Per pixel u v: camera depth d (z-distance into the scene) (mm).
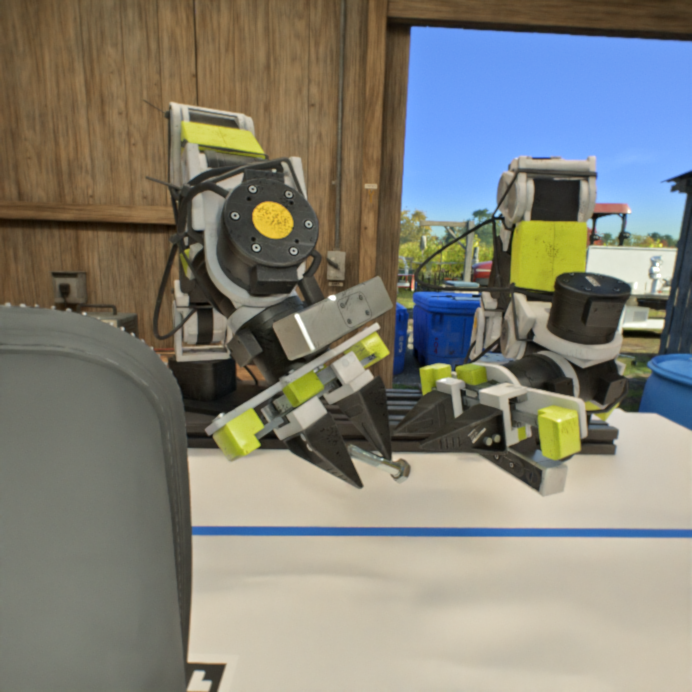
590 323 336
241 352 306
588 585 367
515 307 427
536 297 427
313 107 1793
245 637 306
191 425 575
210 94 1770
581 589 362
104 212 1805
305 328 247
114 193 1833
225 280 277
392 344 2073
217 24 1721
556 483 353
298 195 262
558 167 456
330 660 291
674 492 526
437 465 575
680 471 581
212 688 269
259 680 275
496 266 541
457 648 303
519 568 385
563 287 350
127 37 1719
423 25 1754
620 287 344
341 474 302
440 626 321
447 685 276
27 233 1853
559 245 453
